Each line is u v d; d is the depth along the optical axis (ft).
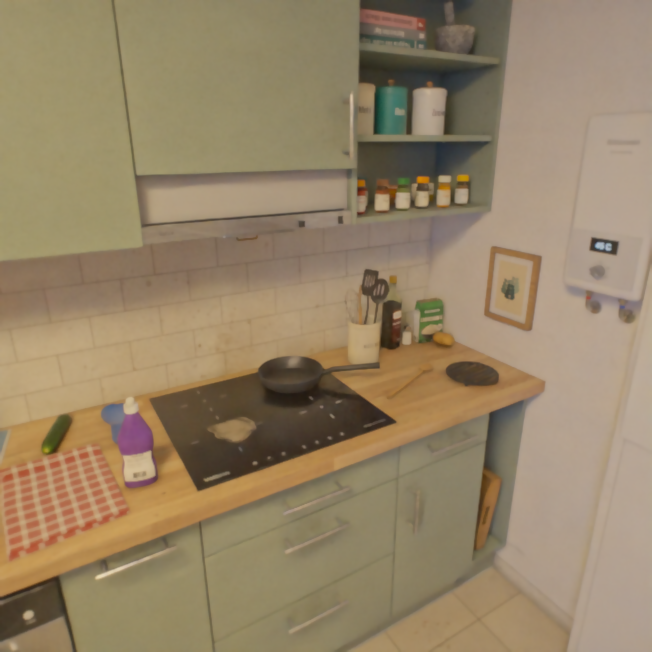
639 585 4.480
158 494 3.800
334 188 4.734
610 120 4.182
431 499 5.329
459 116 5.898
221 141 3.908
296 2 3.899
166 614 3.958
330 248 5.992
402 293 6.795
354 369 5.430
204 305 5.375
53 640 3.465
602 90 4.515
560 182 5.024
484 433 5.484
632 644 4.644
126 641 3.836
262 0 3.766
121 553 3.596
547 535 5.960
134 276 4.913
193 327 5.382
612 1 4.314
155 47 3.491
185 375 5.494
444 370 5.854
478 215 6.012
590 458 5.279
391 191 5.716
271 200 4.440
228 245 5.321
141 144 3.621
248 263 5.499
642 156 4.017
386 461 4.785
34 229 3.429
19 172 3.293
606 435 5.075
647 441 4.145
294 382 5.489
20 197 3.335
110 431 4.633
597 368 5.031
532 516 6.110
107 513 3.568
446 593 6.415
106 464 4.135
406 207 5.352
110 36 3.337
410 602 5.683
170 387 5.443
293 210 4.579
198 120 3.776
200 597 4.087
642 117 3.970
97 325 4.865
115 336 4.984
